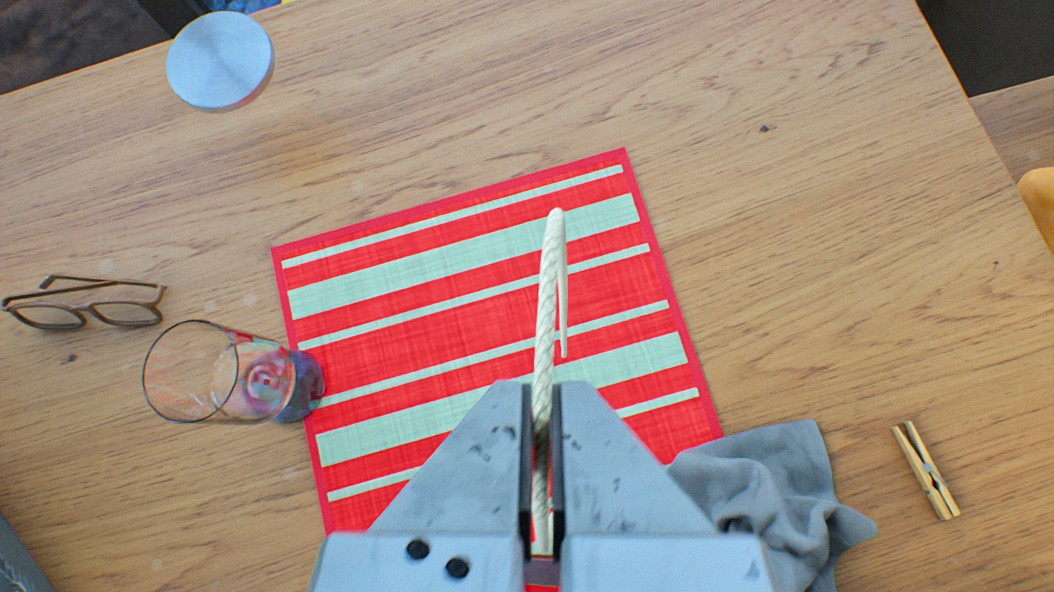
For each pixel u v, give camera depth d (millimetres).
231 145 618
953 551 502
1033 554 498
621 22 621
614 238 571
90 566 540
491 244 577
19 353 585
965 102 582
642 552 96
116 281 567
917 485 514
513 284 568
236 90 526
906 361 535
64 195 617
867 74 594
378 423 548
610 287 562
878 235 560
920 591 497
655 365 545
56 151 628
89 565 540
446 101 614
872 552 505
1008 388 526
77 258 602
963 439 519
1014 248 550
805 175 576
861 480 517
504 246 576
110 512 549
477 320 563
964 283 546
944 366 533
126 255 600
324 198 600
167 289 590
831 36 604
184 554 537
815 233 564
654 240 569
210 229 600
